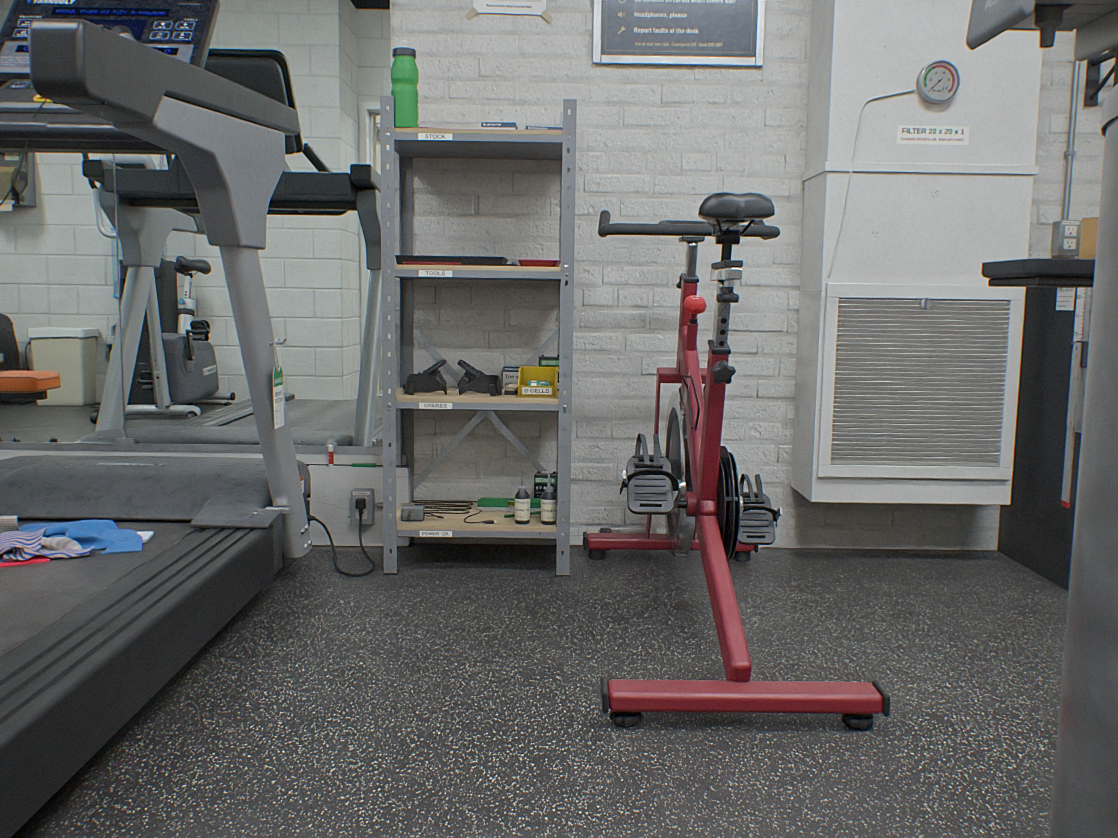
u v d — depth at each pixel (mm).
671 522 2769
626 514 3005
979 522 3020
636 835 1390
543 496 2685
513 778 1549
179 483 2467
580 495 3002
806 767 1601
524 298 2923
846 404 2752
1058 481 2665
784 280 2921
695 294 2503
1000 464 2735
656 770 1583
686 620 2325
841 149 2641
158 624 1637
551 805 1469
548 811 1451
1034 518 2794
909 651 2141
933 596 2545
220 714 1768
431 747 1652
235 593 2035
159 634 1642
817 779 1561
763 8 2811
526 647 2130
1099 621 567
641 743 1678
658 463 2025
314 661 2030
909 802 1493
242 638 2159
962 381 2717
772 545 3026
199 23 2428
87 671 1402
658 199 2892
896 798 1505
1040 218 2907
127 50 1428
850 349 2697
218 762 1588
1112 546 555
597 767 1590
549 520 2685
